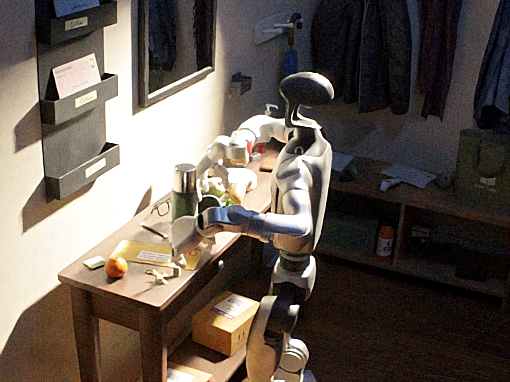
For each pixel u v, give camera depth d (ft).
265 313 6.657
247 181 8.052
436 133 11.662
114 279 6.336
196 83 8.339
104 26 6.199
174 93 7.924
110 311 6.440
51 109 5.846
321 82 6.103
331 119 12.328
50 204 6.317
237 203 7.694
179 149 8.319
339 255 11.704
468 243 12.091
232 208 5.608
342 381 9.297
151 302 6.049
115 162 6.861
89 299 6.494
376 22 10.943
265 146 9.329
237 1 8.827
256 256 10.427
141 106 7.361
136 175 7.572
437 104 11.451
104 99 6.460
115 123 6.993
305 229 5.574
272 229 5.523
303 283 6.785
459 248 11.765
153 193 7.988
